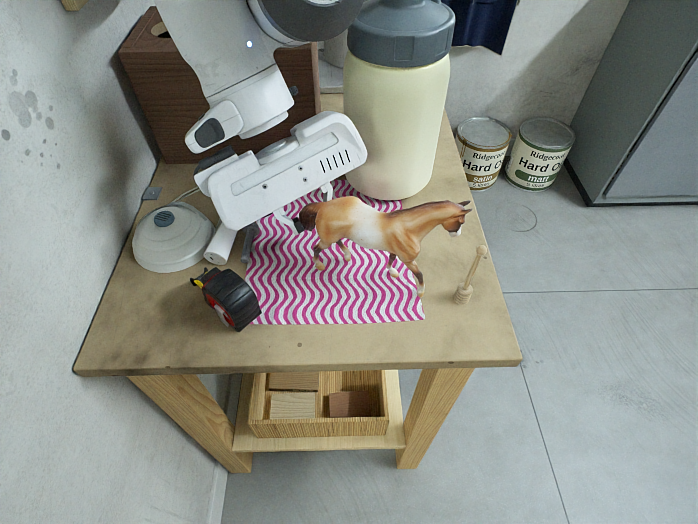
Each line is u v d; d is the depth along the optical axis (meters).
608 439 1.160
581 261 1.560
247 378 1.032
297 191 0.505
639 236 1.637
